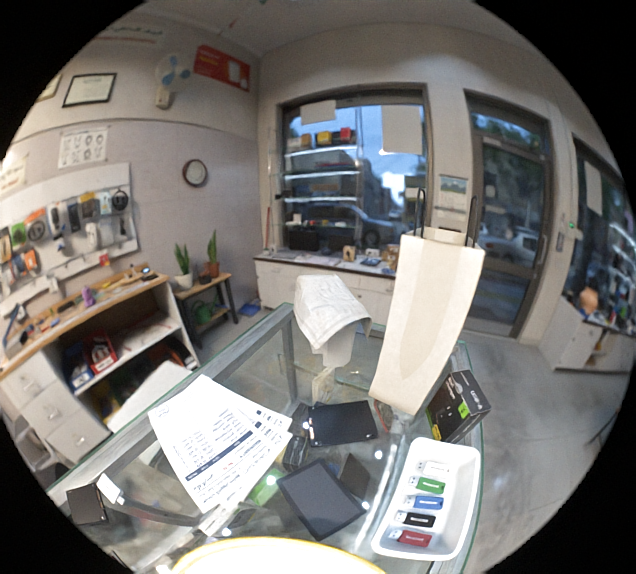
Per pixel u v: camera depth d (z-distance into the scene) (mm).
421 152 1415
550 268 980
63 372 435
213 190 1732
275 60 1364
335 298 346
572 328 673
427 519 84
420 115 1224
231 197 1974
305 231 2214
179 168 1310
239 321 2199
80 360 630
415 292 197
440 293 178
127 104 578
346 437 220
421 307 197
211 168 1619
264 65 1449
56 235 452
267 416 260
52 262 495
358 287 1694
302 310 369
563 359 730
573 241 676
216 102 1309
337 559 52
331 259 1929
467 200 1324
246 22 620
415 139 1380
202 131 1349
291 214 2229
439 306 182
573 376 591
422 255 179
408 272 194
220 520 136
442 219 1526
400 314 217
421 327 204
